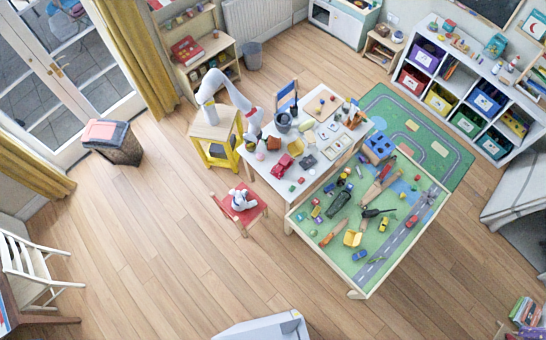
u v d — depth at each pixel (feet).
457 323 6.098
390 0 8.617
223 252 7.292
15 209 7.277
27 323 4.608
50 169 7.068
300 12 10.834
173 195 8.057
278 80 9.780
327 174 8.136
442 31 7.221
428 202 6.029
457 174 7.902
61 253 6.946
